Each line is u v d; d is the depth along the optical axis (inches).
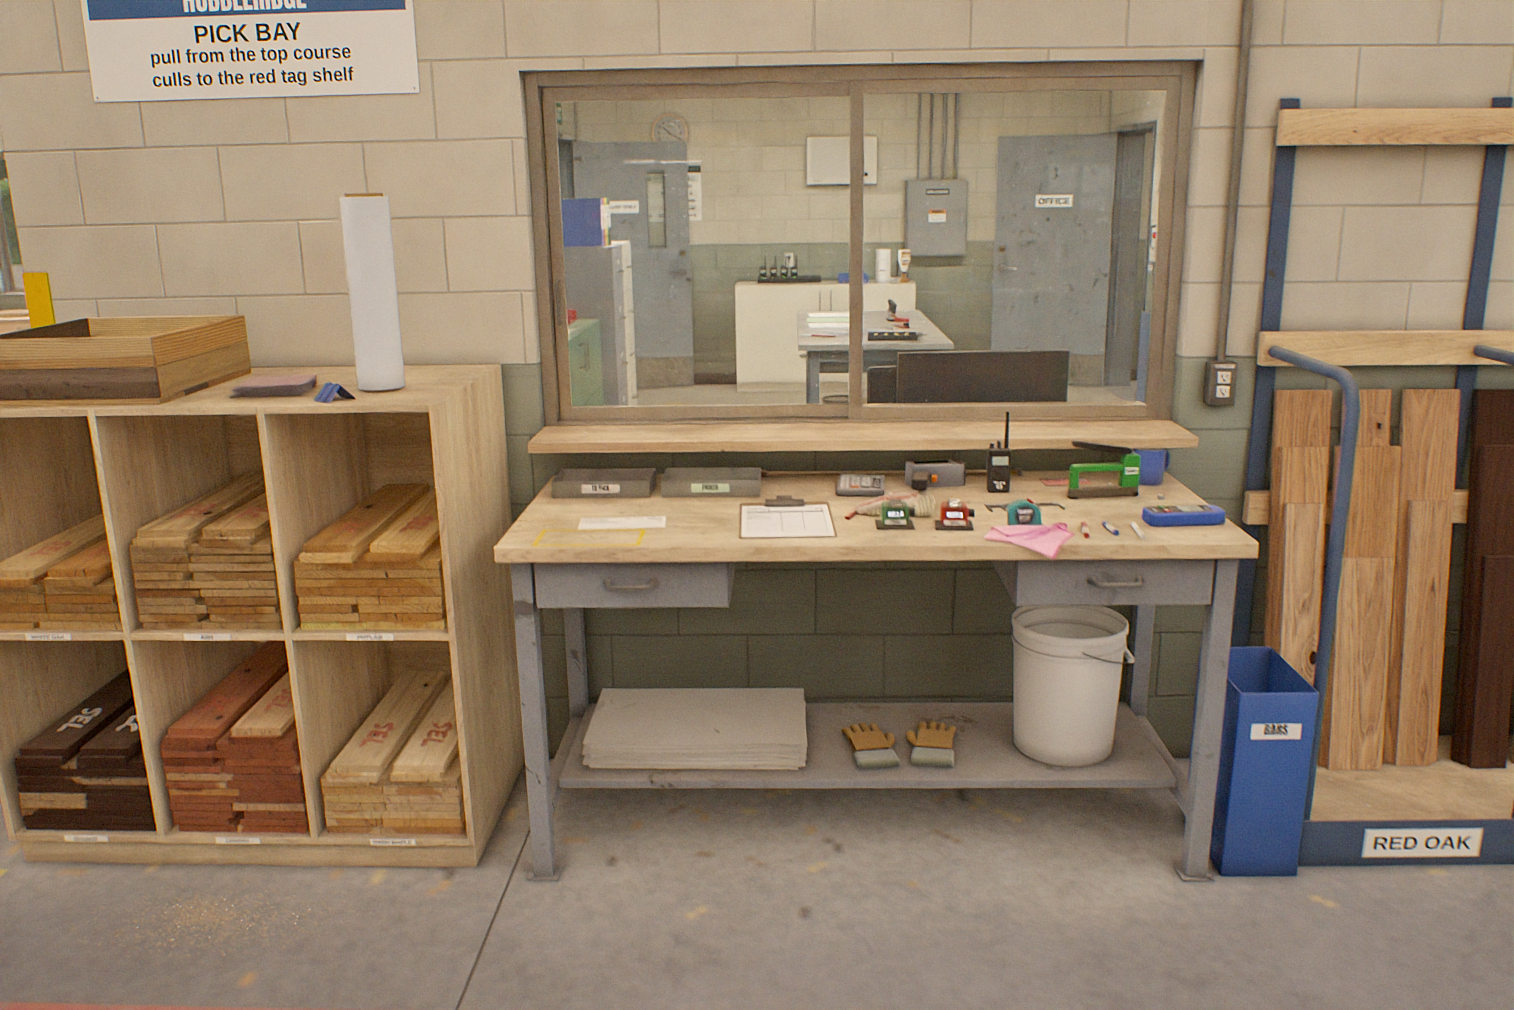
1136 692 136.38
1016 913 112.04
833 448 126.12
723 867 120.60
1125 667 138.96
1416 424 128.70
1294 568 129.47
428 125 125.28
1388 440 129.05
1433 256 125.63
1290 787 114.48
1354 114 120.29
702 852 123.40
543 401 135.32
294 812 119.91
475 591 120.49
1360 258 125.93
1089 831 126.05
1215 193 124.67
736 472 129.03
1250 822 115.59
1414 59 120.52
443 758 119.09
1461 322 127.35
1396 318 127.46
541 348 133.75
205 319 126.99
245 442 134.53
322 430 121.87
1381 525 129.39
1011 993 100.85
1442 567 129.75
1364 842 117.67
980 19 120.89
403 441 133.94
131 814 120.59
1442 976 101.47
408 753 120.25
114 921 112.47
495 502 128.90
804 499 122.36
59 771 119.84
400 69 123.74
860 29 121.51
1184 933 108.43
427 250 128.73
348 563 112.70
